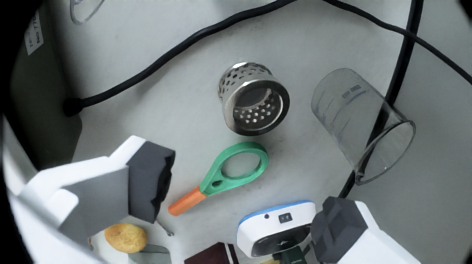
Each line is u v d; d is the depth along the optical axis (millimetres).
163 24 144
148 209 55
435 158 202
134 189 52
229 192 306
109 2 116
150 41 149
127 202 54
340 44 198
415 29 194
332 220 68
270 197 346
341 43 198
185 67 174
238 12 155
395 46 216
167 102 190
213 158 253
